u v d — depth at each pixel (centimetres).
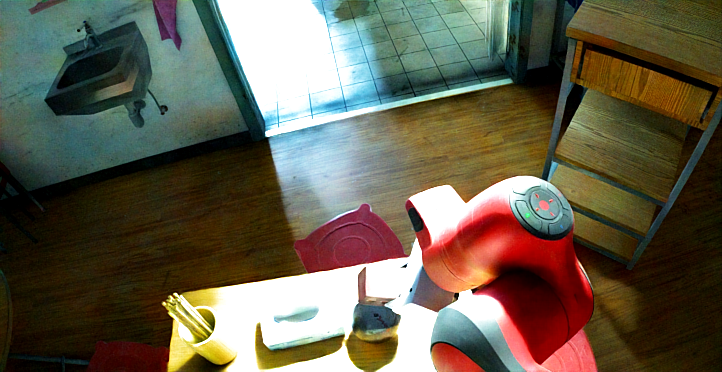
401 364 89.9
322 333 92.5
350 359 92.3
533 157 213.1
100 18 180.2
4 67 185.6
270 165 238.5
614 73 115.3
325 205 215.4
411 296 53.8
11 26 171.4
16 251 231.2
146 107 222.5
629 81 113.8
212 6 191.0
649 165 141.7
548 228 37.7
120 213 235.3
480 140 225.6
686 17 111.6
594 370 105.2
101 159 243.2
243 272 198.8
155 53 200.0
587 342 110.3
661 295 157.8
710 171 188.8
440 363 38.7
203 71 213.0
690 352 141.2
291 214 215.3
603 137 153.1
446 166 218.5
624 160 145.0
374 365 90.7
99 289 204.7
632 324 153.5
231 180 236.4
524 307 38.1
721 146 196.6
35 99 203.6
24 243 234.1
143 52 190.5
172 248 213.9
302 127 253.1
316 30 319.1
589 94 168.1
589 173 148.0
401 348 92.1
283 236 207.9
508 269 42.8
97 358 130.1
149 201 237.2
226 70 213.5
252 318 102.0
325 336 93.9
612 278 167.0
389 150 231.2
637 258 160.0
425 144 229.9
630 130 153.0
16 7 165.5
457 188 209.0
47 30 177.8
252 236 210.8
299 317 93.7
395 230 200.2
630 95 116.6
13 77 191.0
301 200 219.8
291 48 308.8
